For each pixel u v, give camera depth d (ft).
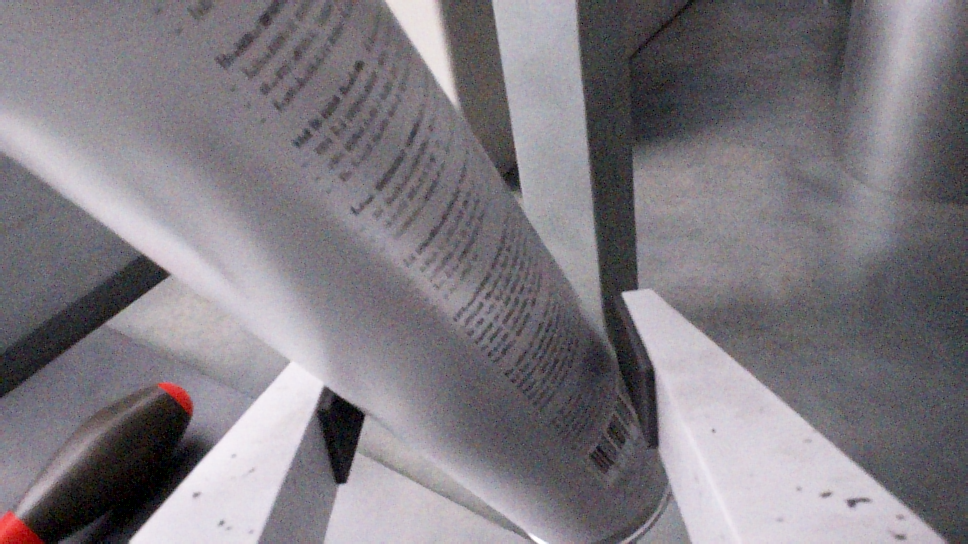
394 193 0.306
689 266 1.220
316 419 0.415
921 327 1.038
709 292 1.164
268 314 0.328
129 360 1.202
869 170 1.292
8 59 0.217
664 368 0.401
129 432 0.933
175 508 0.340
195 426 1.062
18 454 1.076
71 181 0.264
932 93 1.141
